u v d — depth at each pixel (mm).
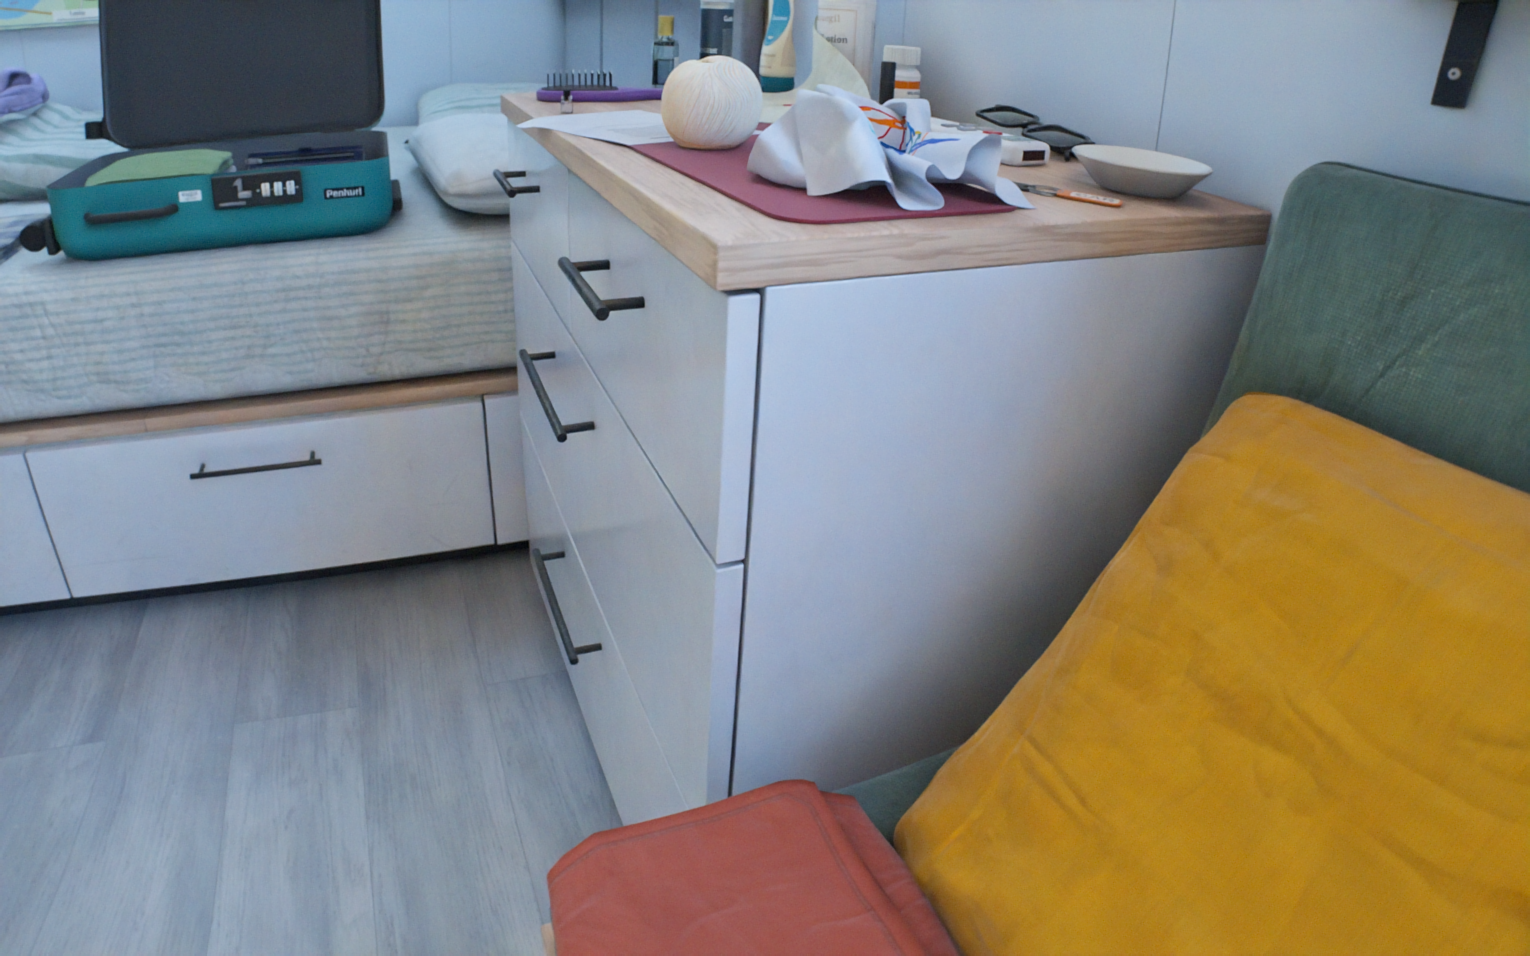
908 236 453
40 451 1073
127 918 777
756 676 529
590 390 759
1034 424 540
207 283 1114
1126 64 683
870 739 599
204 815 910
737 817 460
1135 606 407
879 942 378
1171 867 326
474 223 1325
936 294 473
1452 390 375
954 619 581
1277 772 316
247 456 1192
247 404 1197
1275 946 285
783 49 1110
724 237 425
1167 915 316
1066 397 543
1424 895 261
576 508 890
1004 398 521
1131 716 376
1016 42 812
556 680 1200
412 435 1276
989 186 501
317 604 1319
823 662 547
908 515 526
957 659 600
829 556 514
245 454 1190
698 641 536
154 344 1110
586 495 830
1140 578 419
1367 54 479
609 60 2020
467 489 1340
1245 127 579
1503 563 292
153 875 826
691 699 565
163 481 1155
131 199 1081
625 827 454
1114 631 409
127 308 1077
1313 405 450
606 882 420
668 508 567
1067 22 742
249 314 1144
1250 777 322
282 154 1340
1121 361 552
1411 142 460
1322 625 325
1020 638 621
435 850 908
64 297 1043
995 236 475
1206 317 573
